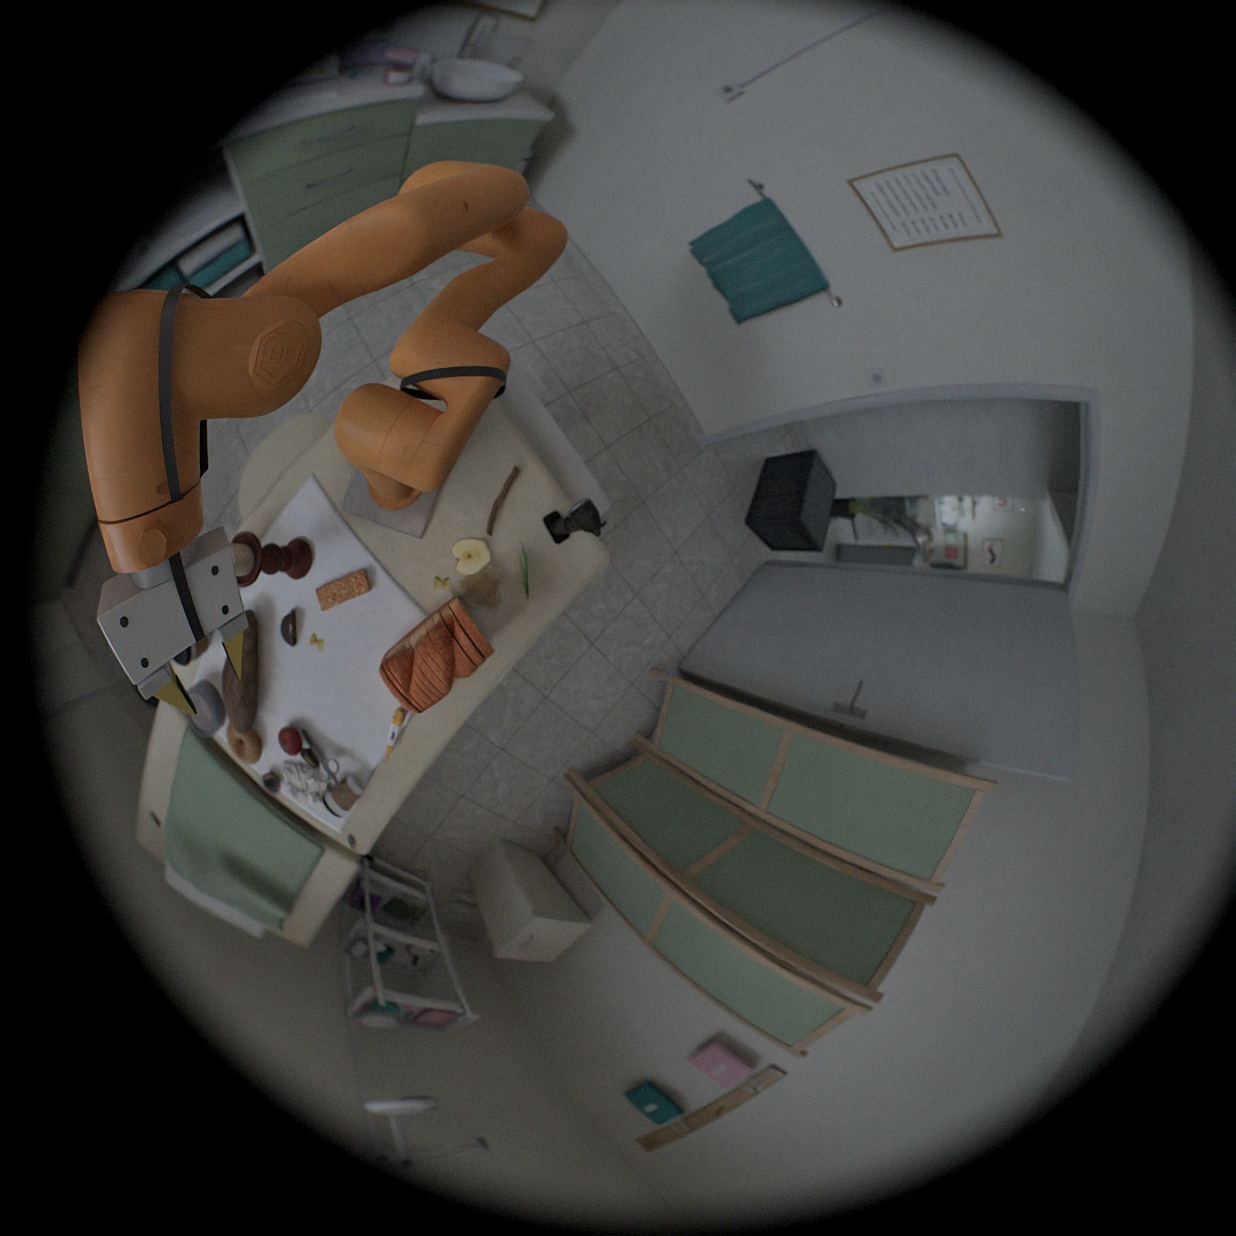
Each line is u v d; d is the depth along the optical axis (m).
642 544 1.660
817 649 1.478
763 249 0.692
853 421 2.134
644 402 1.562
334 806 0.317
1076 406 0.609
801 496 1.880
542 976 0.772
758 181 0.453
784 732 1.125
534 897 0.919
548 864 1.379
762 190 0.487
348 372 0.635
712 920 0.672
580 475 0.775
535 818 1.381
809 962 0.436
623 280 1.153
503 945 0.685
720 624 1.998
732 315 1.035
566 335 1.222
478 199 0.083
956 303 0.469
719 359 1.314
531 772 1.368
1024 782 0.559
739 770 1.223
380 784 0.443
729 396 1.459
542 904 0.901
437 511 0.518
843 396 1.099
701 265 0.895
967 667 0.942
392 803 0.456
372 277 0.087
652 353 1.477
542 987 0.709
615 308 1.324
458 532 0.551
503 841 1.230
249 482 0.273
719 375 1.390
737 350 1.223
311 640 0.357
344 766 0.388
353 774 0.400
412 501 0.468
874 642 1.322
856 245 0.530
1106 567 0.487
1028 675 0.713
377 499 0.420
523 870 1.088
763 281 0.818
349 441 0.204
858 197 0.343
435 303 0.199
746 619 1.917
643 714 1.773
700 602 1.962
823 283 0.702
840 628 1.498
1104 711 0.386
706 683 1.920
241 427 0.324
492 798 1.236
